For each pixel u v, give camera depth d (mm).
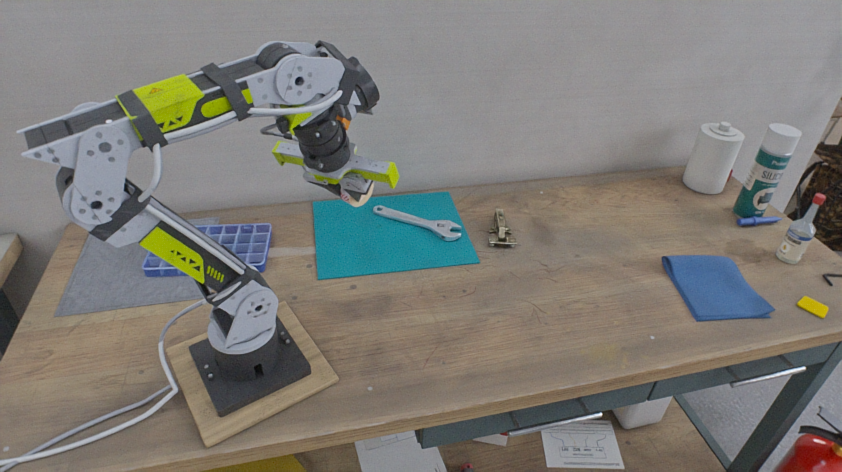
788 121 1450
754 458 1323
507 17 1085
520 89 1188
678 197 1305
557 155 1318
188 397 764
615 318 953
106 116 527
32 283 1158
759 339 927
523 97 1201
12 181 1022
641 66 1231
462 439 912
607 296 1000
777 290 1037
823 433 1226
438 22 1056
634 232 1174
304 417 760
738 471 1380
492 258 1076
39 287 943
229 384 769
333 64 618
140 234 582
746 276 1068
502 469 1402
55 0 871
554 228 1172
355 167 725
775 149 1129
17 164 1006
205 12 941
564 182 1337
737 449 1699
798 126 1471
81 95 966
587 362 868
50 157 490
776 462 1666
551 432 1498
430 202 1227
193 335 873
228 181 1139
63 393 768
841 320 975
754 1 1206
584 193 1298
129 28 924
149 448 708
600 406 965
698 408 1823
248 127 1082
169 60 971
